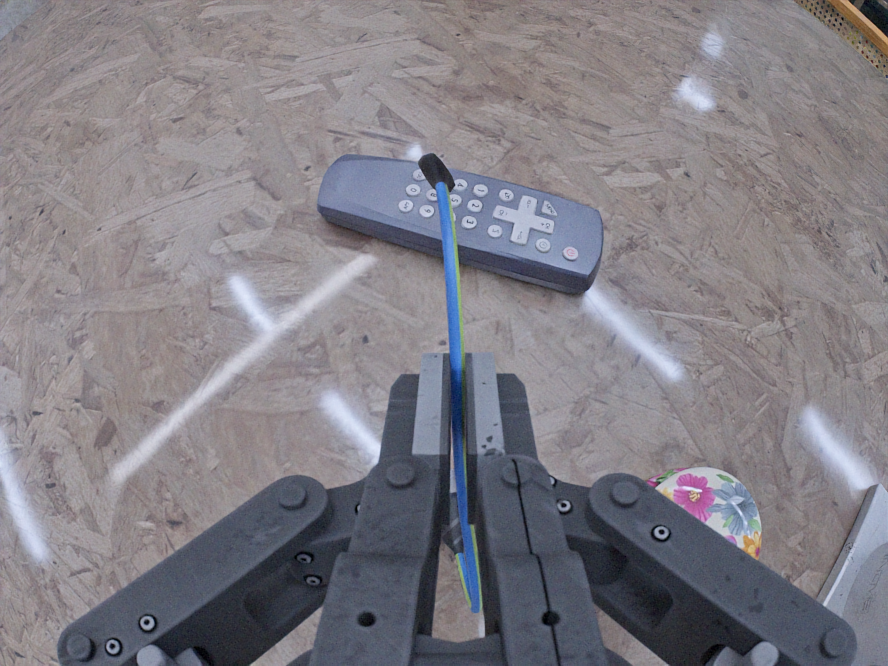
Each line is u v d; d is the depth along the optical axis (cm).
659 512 7.3
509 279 25.4
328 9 36.5
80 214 26.8
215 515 19.9
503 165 28.7
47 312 23.6
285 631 7.5
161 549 18.9
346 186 25.0
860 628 14.5
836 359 24.2
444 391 10.5
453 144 29.3
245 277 25.0
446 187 13.0
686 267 26.3
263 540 7.0
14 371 21.9
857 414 22.7
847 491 20.7
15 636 15.0
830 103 36.6
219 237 26.0
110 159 28.9
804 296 26.0
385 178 25.3
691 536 6.8
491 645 5.7
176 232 26.1
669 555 6.5
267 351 23.3
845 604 16.7
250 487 20.6
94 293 24.3
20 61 38.0
